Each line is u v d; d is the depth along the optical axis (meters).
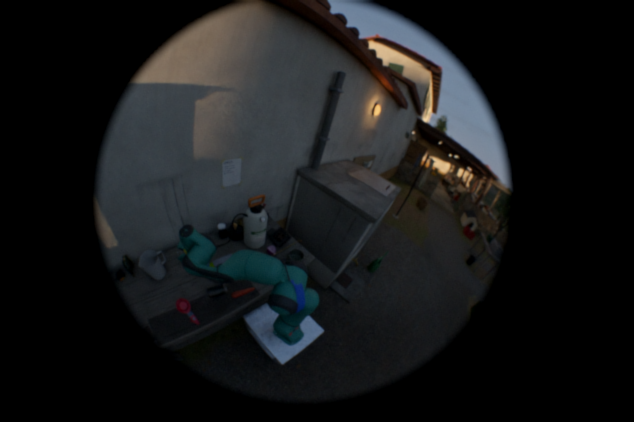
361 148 2.492
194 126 0.714
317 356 1.110
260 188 1.383
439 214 4.809
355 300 1.772
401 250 2.760
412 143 6.517
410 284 2.070
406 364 0.941
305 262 1.183
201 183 0.940
